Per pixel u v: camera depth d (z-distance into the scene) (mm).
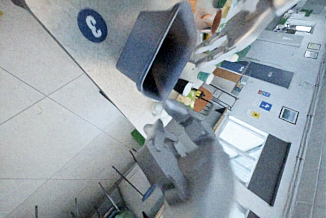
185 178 101
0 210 904
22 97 685
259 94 3027
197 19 459
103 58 269
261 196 1866
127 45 281
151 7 297
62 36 199
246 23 224
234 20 250
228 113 2824
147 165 102
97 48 249
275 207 1796
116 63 294
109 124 1348
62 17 188
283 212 1755
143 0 273
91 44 237
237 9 772
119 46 284
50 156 996
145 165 104
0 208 897
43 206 1207
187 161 127
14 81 630
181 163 136
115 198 2123
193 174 100
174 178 94
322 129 2133
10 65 593
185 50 313
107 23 240
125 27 272
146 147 100
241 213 1903
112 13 238
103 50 260
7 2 503
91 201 1920
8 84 619
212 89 3174
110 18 240
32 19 575
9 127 706
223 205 82
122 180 2274
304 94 2860
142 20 267
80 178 1430
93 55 250
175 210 90
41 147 904
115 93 346
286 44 3105
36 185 1031
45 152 947
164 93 330
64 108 891
